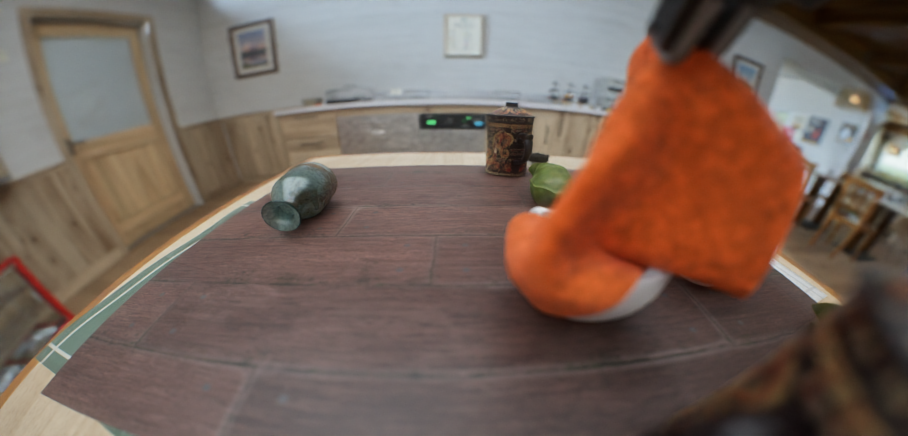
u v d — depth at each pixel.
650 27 0.080
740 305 0.203
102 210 1.160
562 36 1.998
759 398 0.062
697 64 0.081
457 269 0.240
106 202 1.249
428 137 2.044
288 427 0.112
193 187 2.076
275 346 0.156
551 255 0.121
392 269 0.236
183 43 1.425
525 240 0.158
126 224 1.439
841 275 1.475
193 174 2.007
